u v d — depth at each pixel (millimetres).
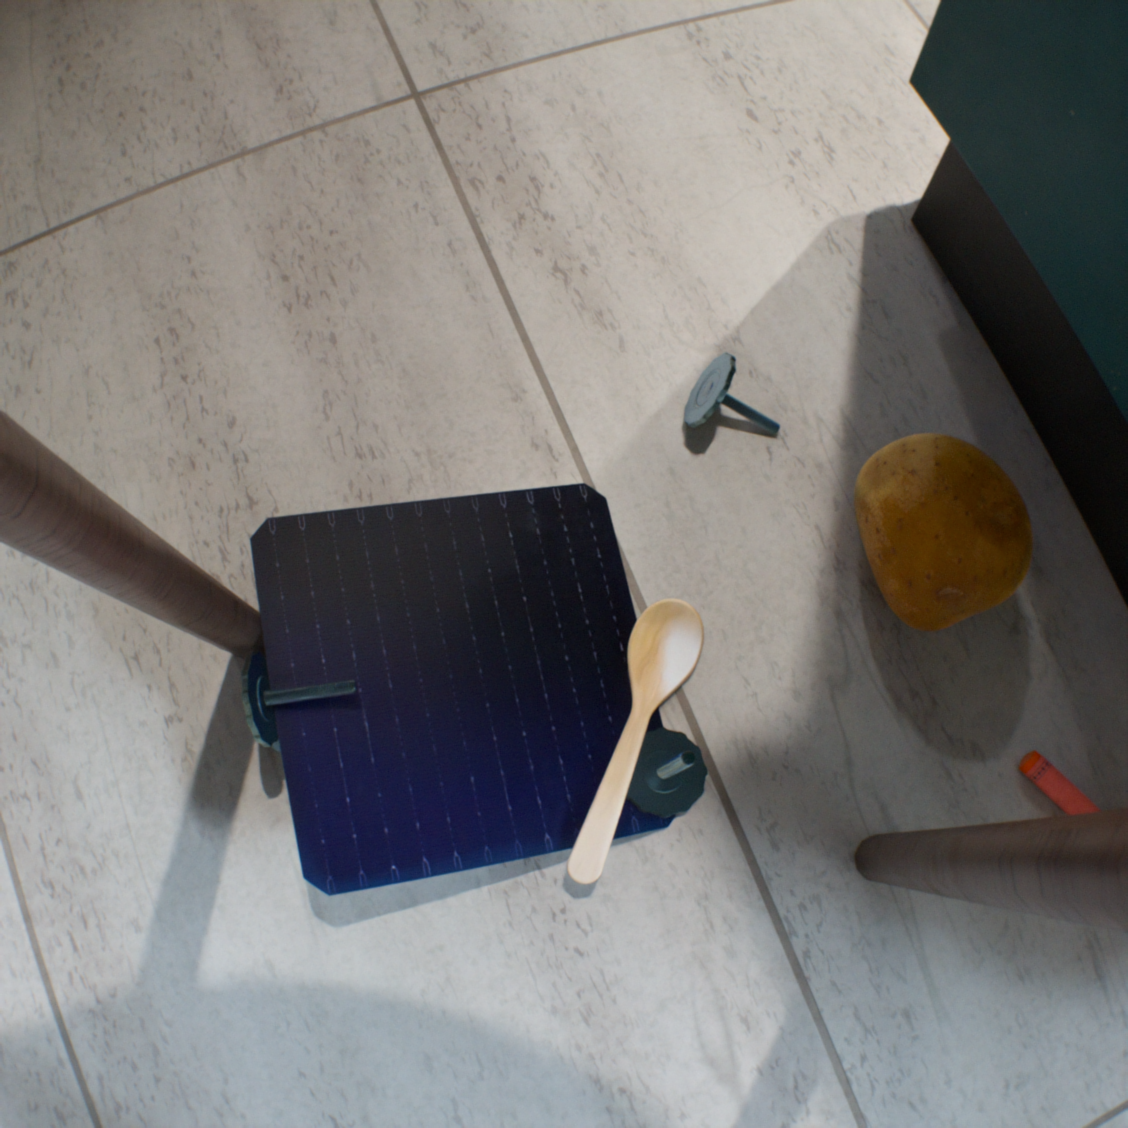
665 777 412
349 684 384
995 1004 391
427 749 399
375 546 422
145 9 555
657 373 475
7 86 540
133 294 491
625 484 459
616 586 444
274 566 408
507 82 529
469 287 490
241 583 446
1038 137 362
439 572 425
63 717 428
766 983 396
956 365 478
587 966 399
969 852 238
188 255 498
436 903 406
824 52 538
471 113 523
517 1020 392
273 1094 382
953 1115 377
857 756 423
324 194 507
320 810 380
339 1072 385
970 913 403
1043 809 415
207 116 526
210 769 422
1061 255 381
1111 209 340
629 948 401
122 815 416
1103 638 437
